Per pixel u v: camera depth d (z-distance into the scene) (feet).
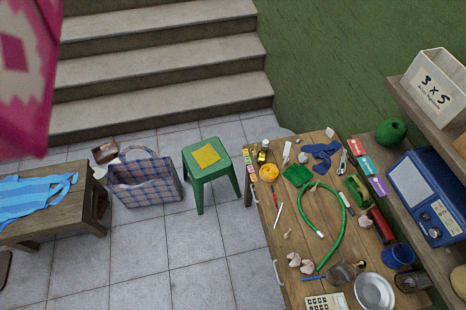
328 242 3.637
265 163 4.351
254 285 5.558
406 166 2.514
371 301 3.236
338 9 3.950
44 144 0.323
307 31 5.032
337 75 4.326
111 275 5.710
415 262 3.414
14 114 0.301
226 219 6.353
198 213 6.362
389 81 2.387
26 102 0.322
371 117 3.699
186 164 5.547
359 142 3.097
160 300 5.433
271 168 4.191
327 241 3.645
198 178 5.305
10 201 5.165
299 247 3.607
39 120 0.337
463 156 1.911
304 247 3.606
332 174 4.219
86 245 6.068
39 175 5.511
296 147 4.517
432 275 2.340
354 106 4.038
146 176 6.354
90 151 7.512
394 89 2.345
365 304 3.205
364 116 3.847
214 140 5.813
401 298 3.254
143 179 6.454
